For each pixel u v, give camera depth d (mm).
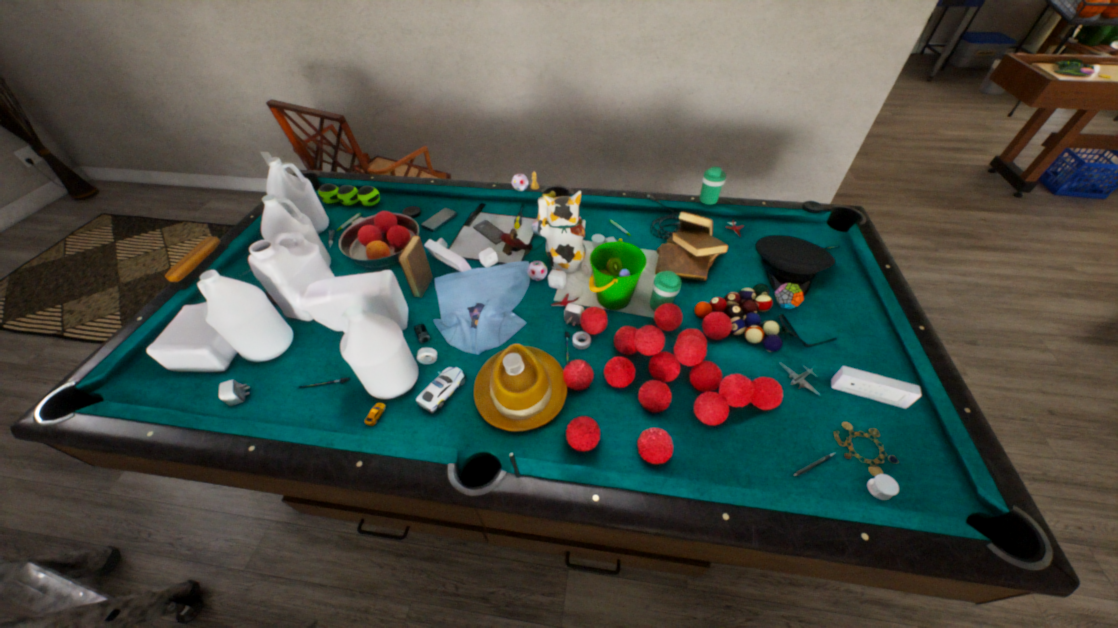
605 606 1481
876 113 2326
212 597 1517
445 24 2307
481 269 1542
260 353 1241
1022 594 901
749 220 1730
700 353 1131
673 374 1162
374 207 1837
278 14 2391
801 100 2332
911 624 1434
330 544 1628
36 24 2635
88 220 3129
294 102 2772
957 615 1448
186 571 1574
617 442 1090
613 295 1330
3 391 2125
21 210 3137
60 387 1178
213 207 3220
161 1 2430
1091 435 1879
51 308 2503
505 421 1132
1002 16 4968
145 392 1215
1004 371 2113
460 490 971
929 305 2422
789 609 1467
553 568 1562
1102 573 1525
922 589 984
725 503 947
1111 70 2716
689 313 1389
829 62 2182
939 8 4997
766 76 2270
